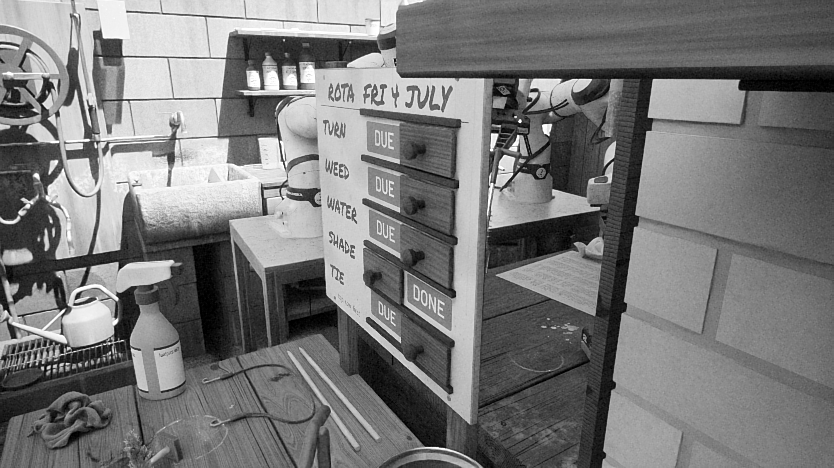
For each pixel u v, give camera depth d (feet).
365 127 2.098
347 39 9.136
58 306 8.246
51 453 2.242
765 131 1.024
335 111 2.330
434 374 1.871
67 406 2.459
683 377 1.254
